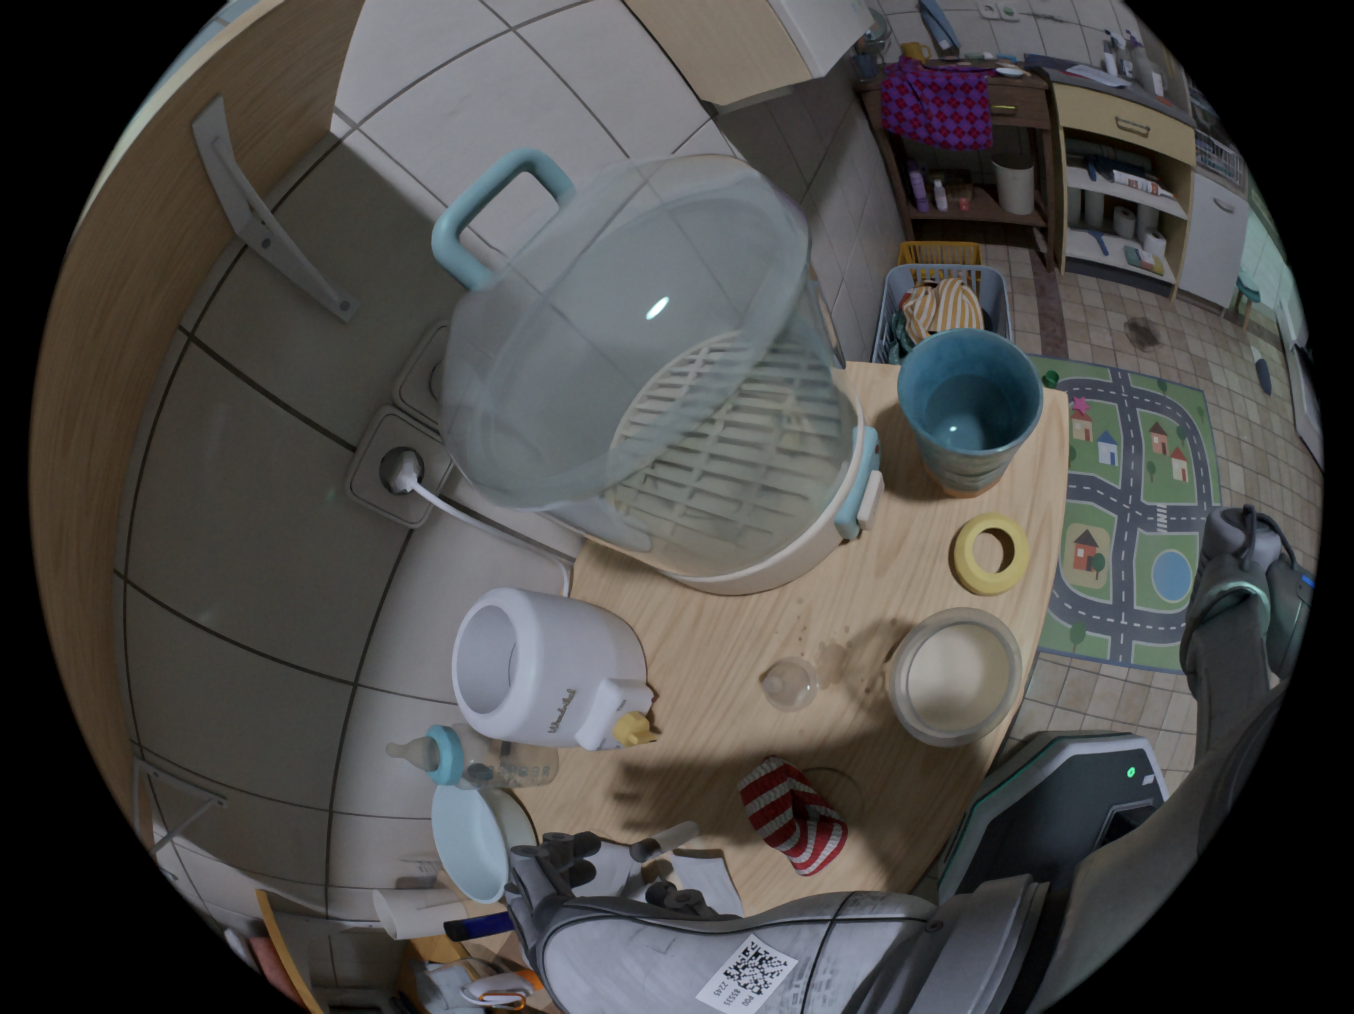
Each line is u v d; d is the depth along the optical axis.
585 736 0.244
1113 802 0.217
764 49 0.291
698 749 0.261
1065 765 0.348
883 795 0.179
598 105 0.312
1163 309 0.587
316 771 0.209
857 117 0.842
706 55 0.325
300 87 0.069
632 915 0.060
